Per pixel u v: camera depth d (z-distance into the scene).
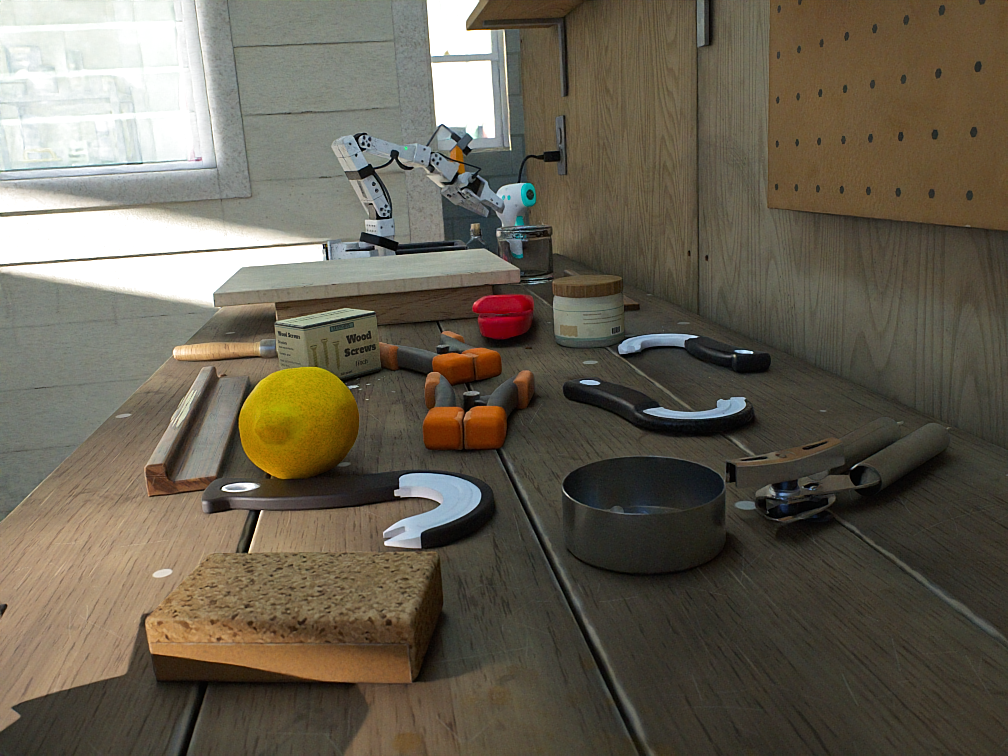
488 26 1.638
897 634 0.361
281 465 0.541
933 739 0.297
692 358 0.861
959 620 0.369
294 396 0.537
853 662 0.343
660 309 1.138
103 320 2.113
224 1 1.993
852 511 0.485
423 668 0.358
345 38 2.056
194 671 0.353
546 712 0.325
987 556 0.424
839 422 0.639
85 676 0.365
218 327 1.196
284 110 2.070
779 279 0.873
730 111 0.951
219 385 0.823
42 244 2.055
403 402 0.763
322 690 0.347
